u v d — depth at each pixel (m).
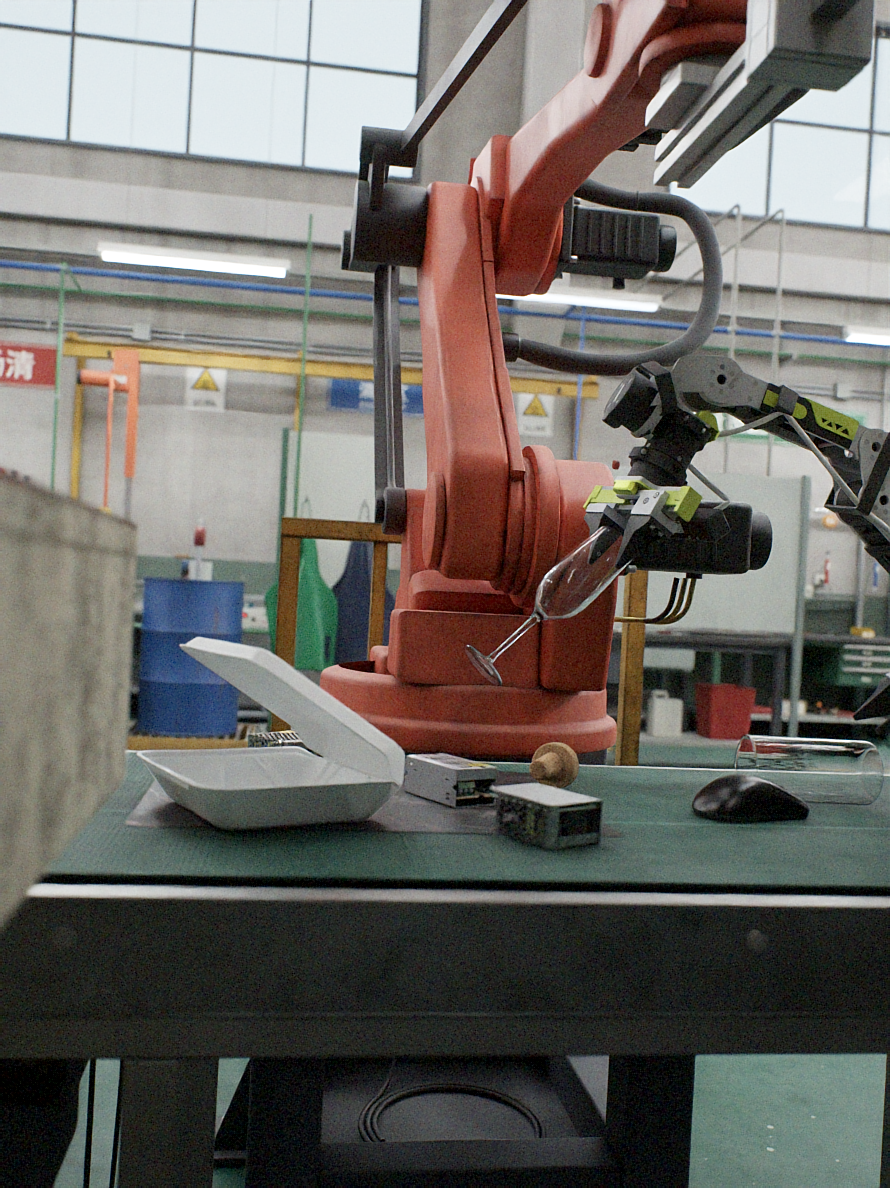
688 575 1.680
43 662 0.434
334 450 6.402
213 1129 1.268
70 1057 0.746
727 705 6.767
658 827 1.008
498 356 1.671
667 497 1.191
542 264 1.872
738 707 6.778
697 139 1.011
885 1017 0.792
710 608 6.471
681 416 1.238
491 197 1.835
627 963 0.764
